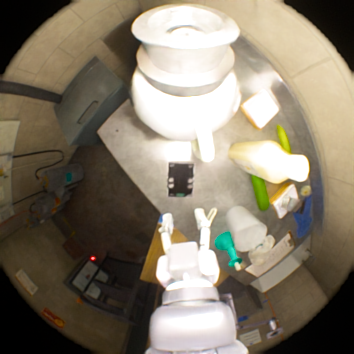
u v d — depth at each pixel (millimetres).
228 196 390
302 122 260
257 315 504
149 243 1496
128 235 1490
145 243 1500
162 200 402
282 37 91
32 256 653
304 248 493
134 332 766
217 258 446
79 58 388
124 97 625
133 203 1391
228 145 361
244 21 128
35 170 764
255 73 302
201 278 73
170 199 400
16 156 376
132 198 1379
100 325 582
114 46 498
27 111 316
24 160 528
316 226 372
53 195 1118
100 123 670
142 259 1486
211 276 79
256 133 348
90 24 185
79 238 1609
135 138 369
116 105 639
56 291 585
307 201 365
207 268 81
